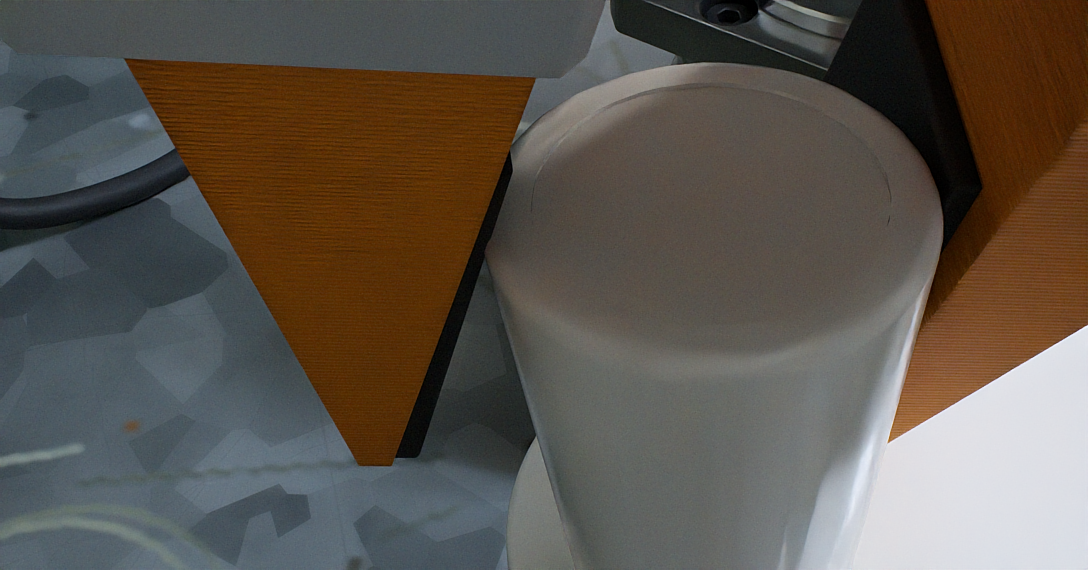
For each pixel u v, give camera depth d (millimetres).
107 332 371
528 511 154
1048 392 157
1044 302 127
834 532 128
